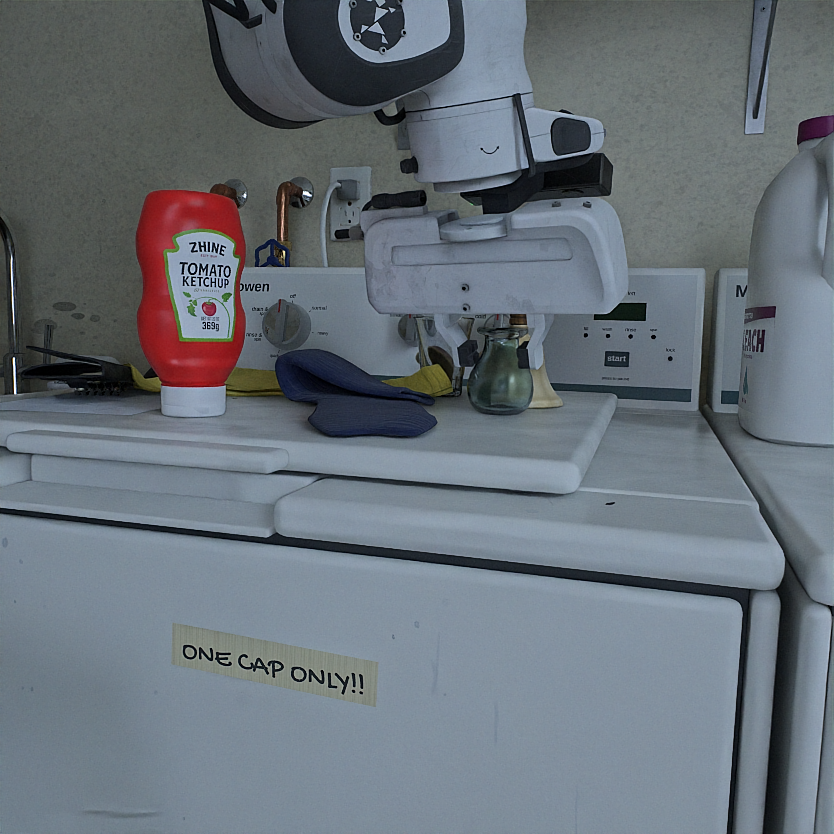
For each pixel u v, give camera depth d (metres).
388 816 0.393
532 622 0.360
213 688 0.416
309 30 0.420
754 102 1.040
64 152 1.369
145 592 0.423
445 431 0.496
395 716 0.386
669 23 1.064
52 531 0.437
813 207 0.629
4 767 0.466
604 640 0.351
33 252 1.411
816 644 0.316
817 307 0.594
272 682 0.404
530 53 1.121
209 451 0.424
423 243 0.567
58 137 1.369
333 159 1.225
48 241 1.399
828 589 0.309
